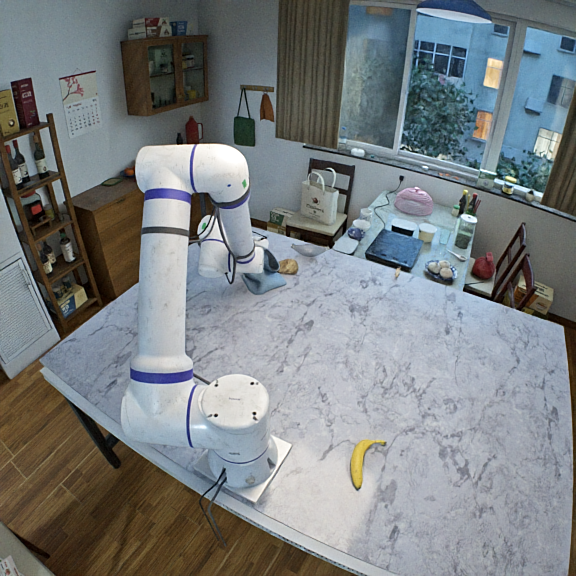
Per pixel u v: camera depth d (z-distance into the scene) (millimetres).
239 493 910
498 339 1442
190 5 2748
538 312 2674
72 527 1465
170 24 2549
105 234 2507
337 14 2316
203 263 1361
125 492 1668
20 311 2105
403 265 2010
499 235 2784
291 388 1226
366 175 3084
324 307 1566
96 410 1095
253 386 858
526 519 841
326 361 1328
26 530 1395
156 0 2423
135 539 1478
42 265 2194
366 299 1620
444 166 2870
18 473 1632
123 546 1440
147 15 2426
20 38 1663
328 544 820
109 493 1649
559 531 796
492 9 1903
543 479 936
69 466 1731
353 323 1494
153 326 815
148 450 1006
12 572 914
